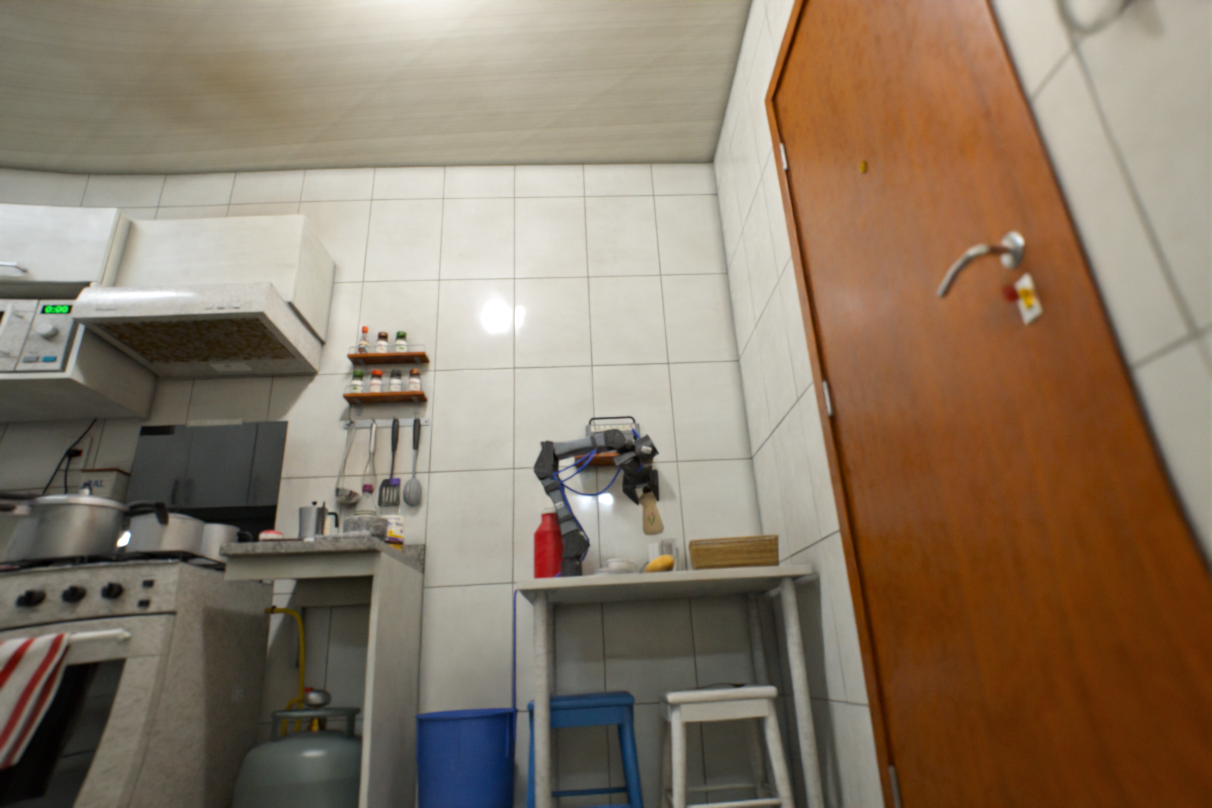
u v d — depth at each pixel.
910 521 1.302
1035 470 0.928
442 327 2.647
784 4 1.928
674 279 2.780
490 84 2.538
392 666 1.883
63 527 1.744
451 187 2.898
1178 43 0.705
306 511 2.075
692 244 2.848
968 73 1.045
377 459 2.437
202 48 2.303
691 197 2.938
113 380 2.264
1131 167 0.745
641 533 2.382
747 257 2.465
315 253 2.515
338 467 2.419
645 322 2.698
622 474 2.459
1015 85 0.916
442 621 2.242
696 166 3.002
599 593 1.989
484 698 2.161
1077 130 0.821
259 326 2.197
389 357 2.525
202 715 1.733
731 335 2.694
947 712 1.176
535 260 2.782
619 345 2.654
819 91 1.694
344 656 2.186
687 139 2.869
